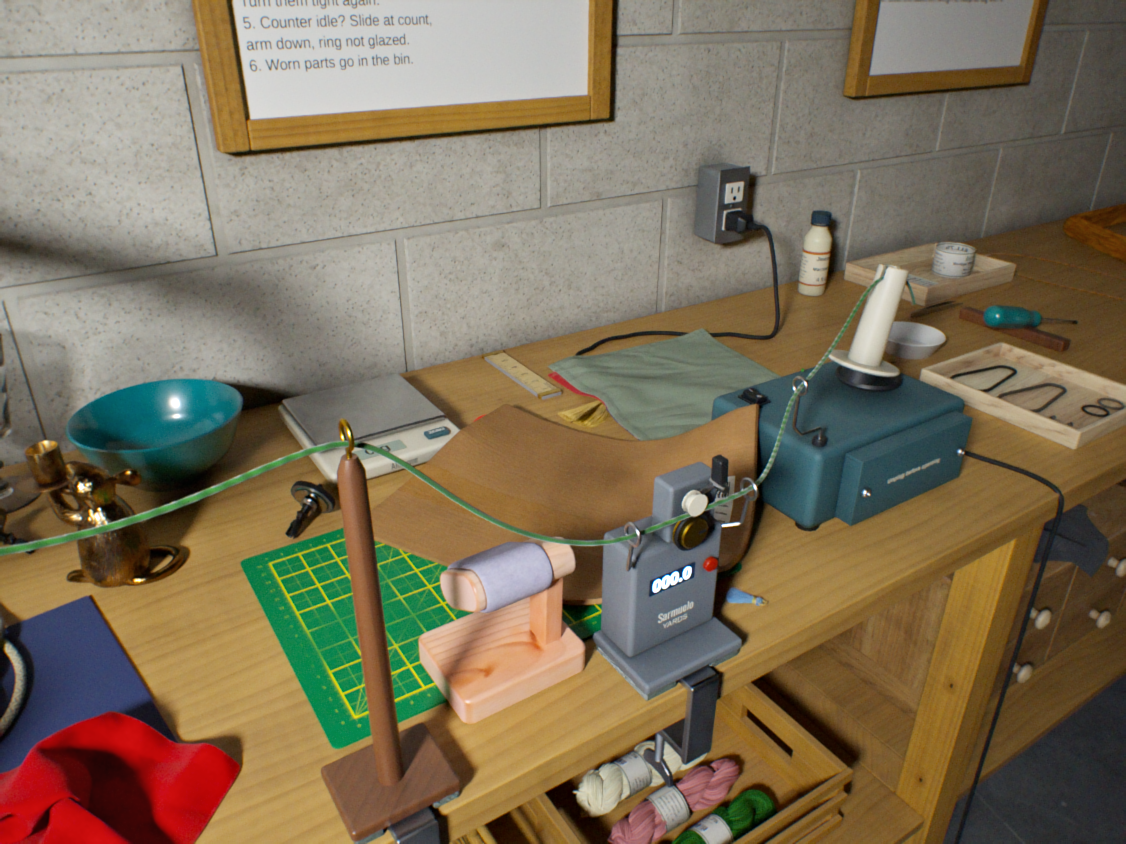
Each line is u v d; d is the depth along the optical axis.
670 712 0.602
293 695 0.593
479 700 0.562
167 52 0.813
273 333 0.976
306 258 0.963
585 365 1.085
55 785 0.473
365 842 0.489
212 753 0.529
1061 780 1.538
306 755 0.547
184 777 0.515
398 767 0.505
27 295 0.828
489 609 0.544
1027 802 1.496
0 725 0.552
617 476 0.846
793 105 1.278
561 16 1.004
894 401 0.815
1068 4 1.552
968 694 1.140
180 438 0.893
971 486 0.845
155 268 0.883
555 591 0.587
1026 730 1.412
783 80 1.248
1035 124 1.640
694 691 0.594
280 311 0.970
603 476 0.846
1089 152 1.787
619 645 0.609
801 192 1.358
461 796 0.520
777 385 0.846
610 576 0.595
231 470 0.866
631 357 1.124
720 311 1.293
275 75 0.859
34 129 0.777
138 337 0.897
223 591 0.694
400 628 0.652
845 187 1.411
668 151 1.183
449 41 0.942
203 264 0.907
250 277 0.937
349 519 0.422
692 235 1.268
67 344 0.862
